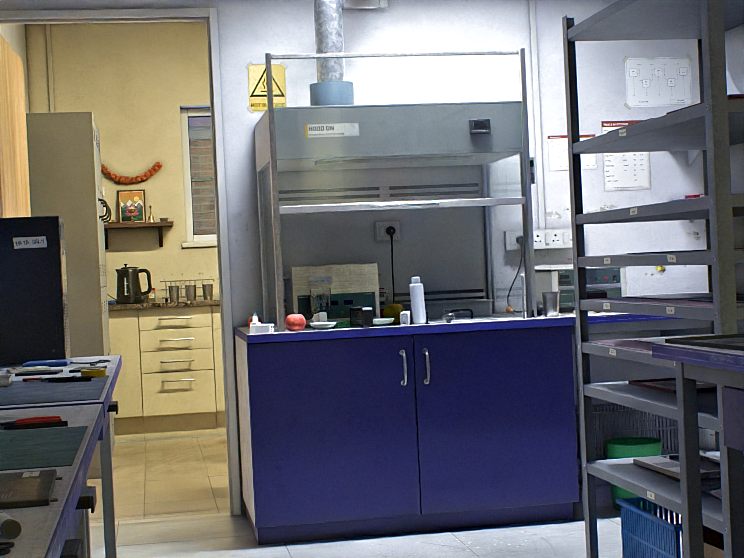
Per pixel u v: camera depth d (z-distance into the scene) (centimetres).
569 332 470.1
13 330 343.4
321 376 454.9
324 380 455.1
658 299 328.6
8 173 531.8
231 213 515.5
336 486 455.9
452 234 527.6
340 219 519.8
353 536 462.5
